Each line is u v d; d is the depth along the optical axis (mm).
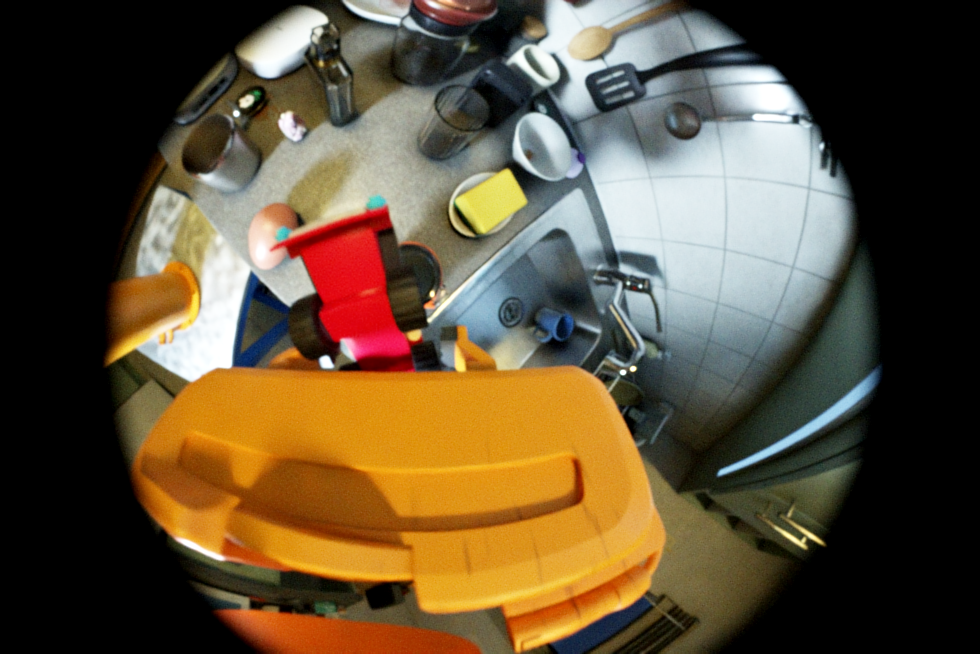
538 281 615
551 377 80
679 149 194
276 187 141
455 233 294
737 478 258
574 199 377
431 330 327
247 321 665
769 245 162
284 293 195
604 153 311
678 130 156
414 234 265
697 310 413
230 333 205
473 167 264
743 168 126
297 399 53
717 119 87
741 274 249
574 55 136
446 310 327
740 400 418
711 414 595
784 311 187
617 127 243
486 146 258
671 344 587
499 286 554
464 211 251
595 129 276
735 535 411
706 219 249
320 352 74
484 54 170
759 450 224
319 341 71
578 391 75
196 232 113
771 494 123
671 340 576
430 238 278
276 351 803
